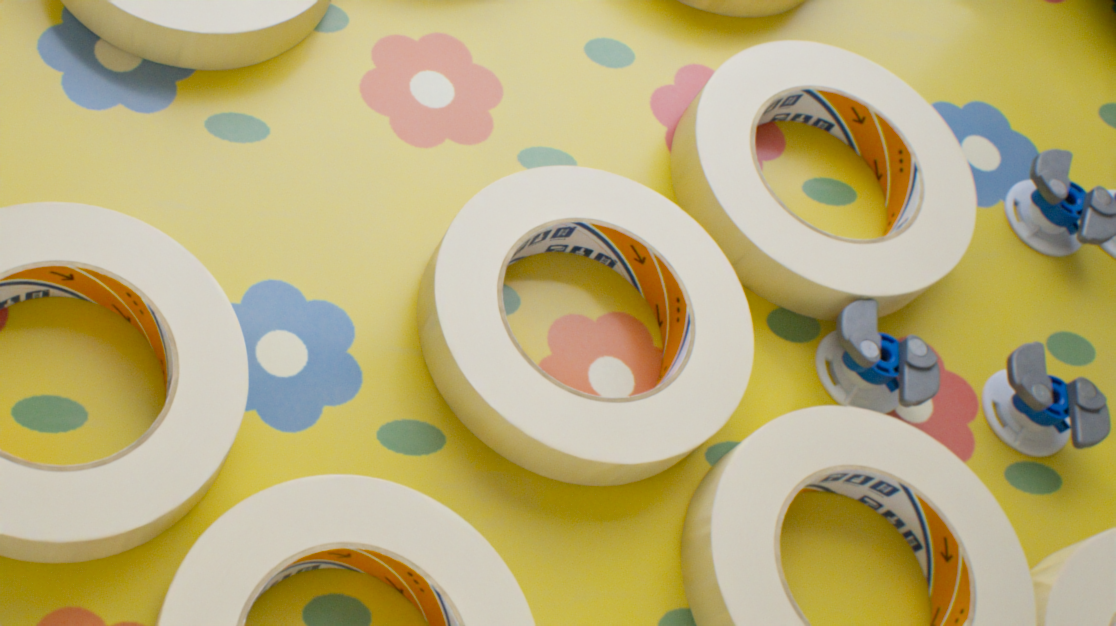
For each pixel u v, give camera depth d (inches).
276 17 21.52
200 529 18.66
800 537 20.58
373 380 20.20
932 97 25.15
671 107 23.71
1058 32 26.64
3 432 18.66
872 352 21.16
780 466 19.91
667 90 23.86
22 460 17.55
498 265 20.39
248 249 20.71
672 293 21.14
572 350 21.15
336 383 20.05
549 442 19.28
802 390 21.74
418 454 19.83
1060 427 21.92
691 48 24.41
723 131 22.45
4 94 20.98
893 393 21.98
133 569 18.22
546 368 20.91
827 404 21.72
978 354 22.79
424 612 18.68
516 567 19.39
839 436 20.35
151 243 19.31
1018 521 21.53
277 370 19.94
